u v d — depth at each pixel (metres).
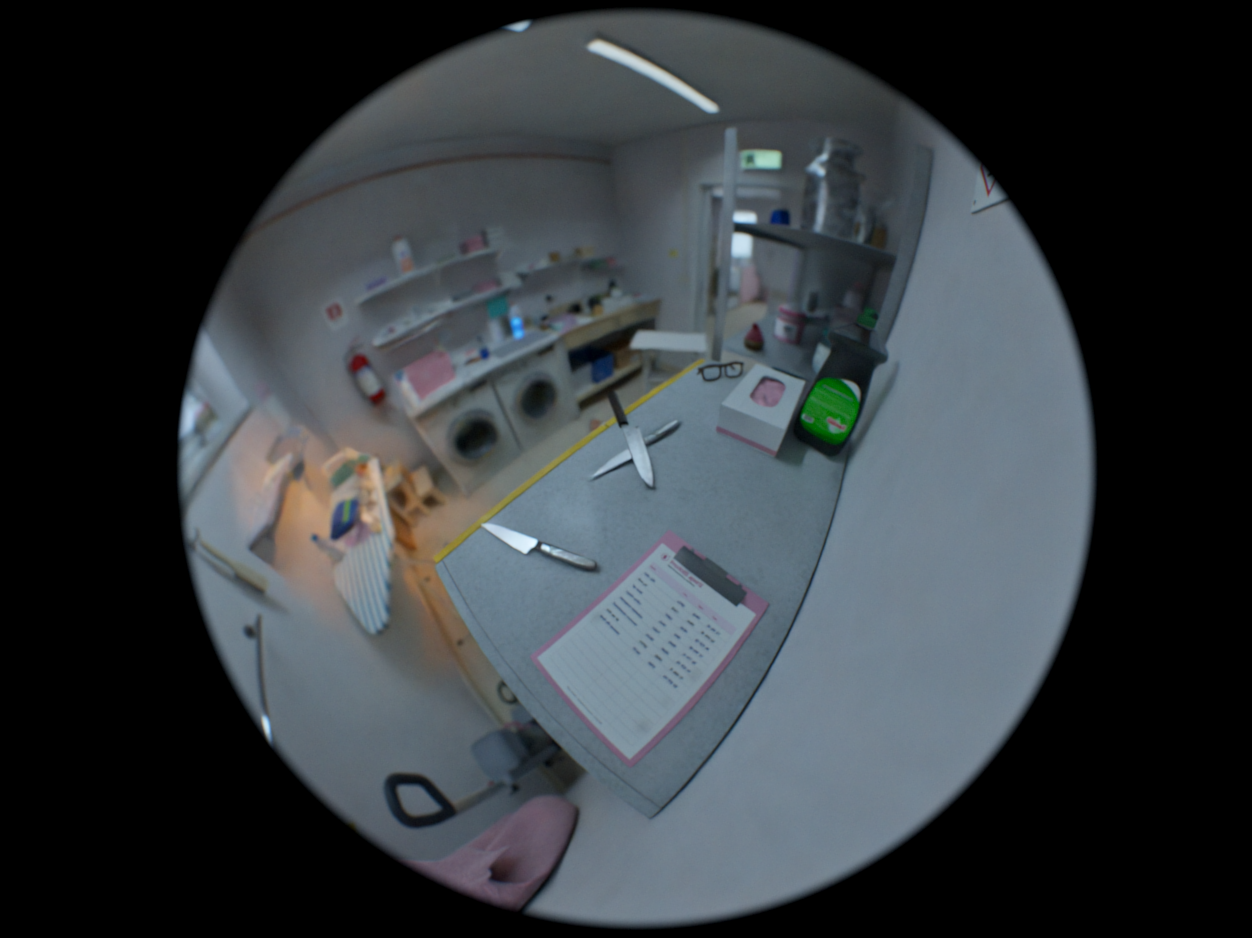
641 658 0.244
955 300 0.119
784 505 0.371
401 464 1.773
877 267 0.824
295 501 0.602
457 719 0.687
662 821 0.115
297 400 0.891
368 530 0.737
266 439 0.509
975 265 0.078
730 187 0.396
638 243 2.333
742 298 5.472
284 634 0.262
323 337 0.936
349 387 1.241
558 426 2.482
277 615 0.272
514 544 0.342
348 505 0.782
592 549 0.342
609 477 0.427
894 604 0.107
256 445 0.432
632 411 0.548
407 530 1.701
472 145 0.899
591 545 0.346
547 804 0.266
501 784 0.369
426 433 1.493
